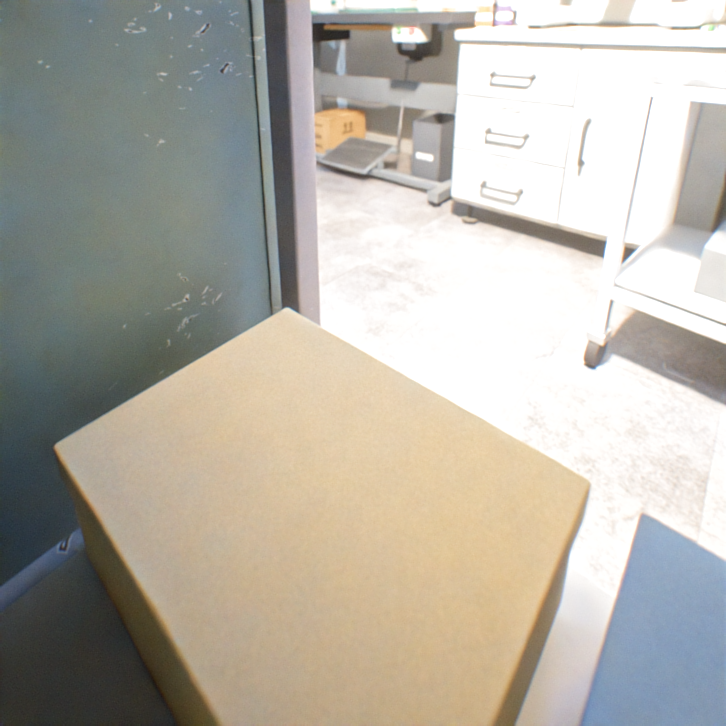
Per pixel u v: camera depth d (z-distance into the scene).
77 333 0.479
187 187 0.540
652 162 1.300
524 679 0.327
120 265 0.499
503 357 1.104
